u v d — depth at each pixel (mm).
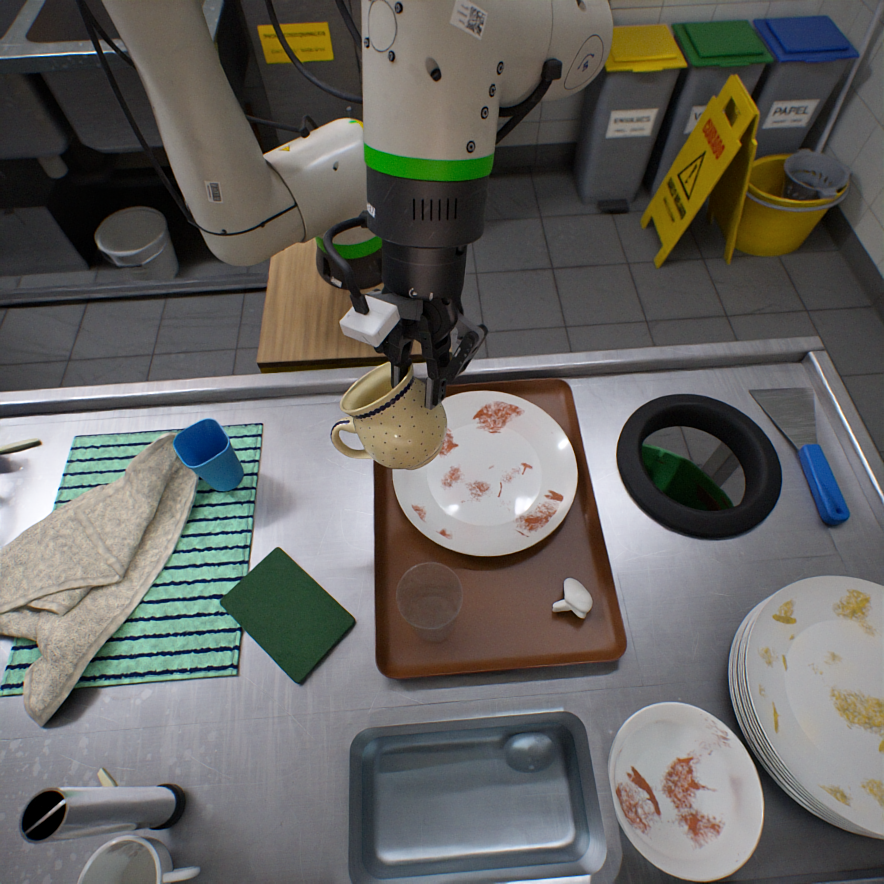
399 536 791
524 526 782
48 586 725
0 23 1858
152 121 1654
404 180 433
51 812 453
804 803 609
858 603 681
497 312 2166
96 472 844
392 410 585
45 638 687
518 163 2591
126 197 2528
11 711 688
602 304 2180
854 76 2166
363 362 995
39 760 662
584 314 2156
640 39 2030
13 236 2138
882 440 1872
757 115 1789
